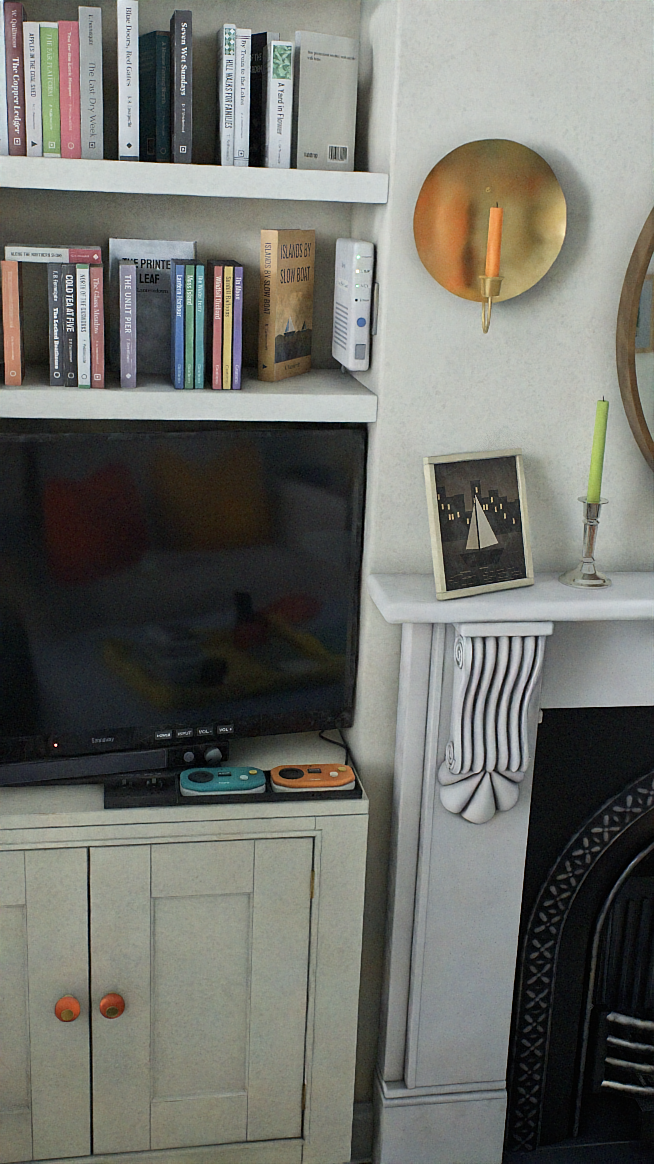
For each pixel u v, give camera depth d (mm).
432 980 2308
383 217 2021
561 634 2169
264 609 2170
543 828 2332
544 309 2077
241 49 1932
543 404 2123
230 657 2175
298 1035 2261
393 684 2223
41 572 2031
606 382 2130
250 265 2274
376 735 2246
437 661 2126
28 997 2153
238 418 2047
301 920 2196
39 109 1902
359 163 2203
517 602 2034
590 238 2056
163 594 2106
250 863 2149
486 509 2066
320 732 2396
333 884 2185
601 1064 2516
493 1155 2433
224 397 2034
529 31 1950
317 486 2138
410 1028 2330
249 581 2147
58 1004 2128
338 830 2157
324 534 2166
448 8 1922
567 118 1997
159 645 2129
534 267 2026
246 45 1932
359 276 2062
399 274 2022
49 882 2097
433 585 2099
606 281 2081
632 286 2049
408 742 2186
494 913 2289
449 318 2055
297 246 2174
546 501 2173
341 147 2083
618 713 2289
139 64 2116
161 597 2106
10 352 1998
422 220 1975
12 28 1866
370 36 2104
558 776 2306
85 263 1984
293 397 2052
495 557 2077
